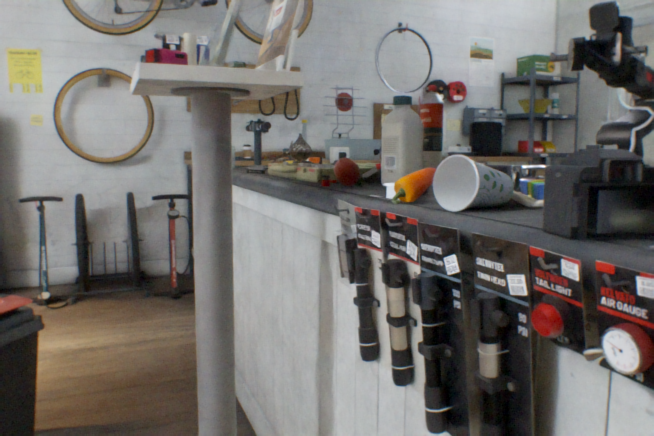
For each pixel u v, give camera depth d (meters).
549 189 0.547
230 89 0.952
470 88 4.984
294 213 1.328
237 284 2.031
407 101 1.154
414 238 0.744
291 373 1.450
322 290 1.212
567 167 0.524
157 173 3.962
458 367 0.664
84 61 3.695
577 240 0.511
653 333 0.420
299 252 1.351
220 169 0.993
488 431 0.591
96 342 2.642
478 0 4.927
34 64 3.574
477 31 4.955
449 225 0.683
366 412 1.020
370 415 1.005
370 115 4.604
